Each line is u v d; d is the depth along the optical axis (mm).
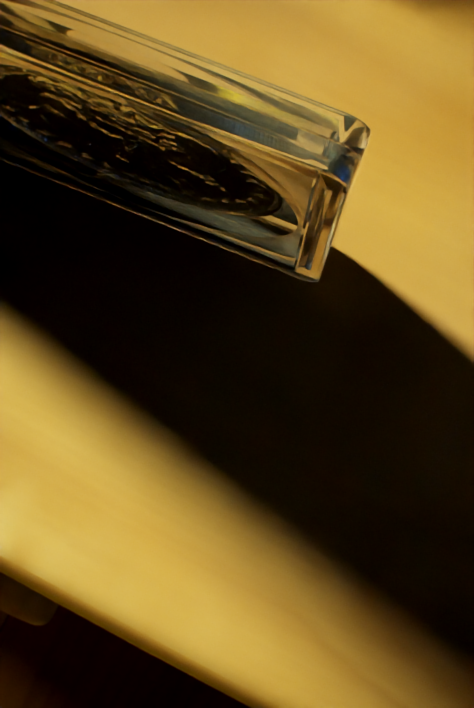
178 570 183
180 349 188
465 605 183
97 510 184
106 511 184
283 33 195
